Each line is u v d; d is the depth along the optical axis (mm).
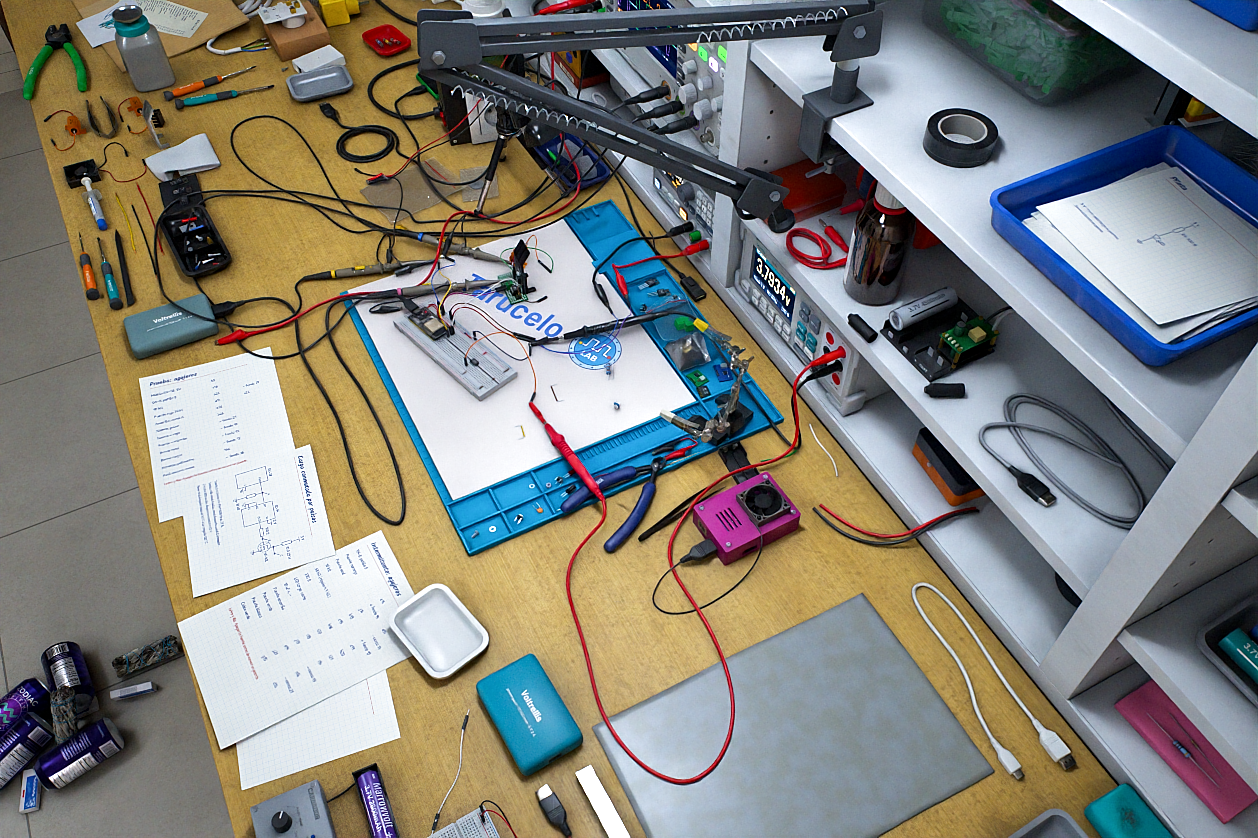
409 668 993
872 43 917
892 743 946
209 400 1200
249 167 1468
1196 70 605
